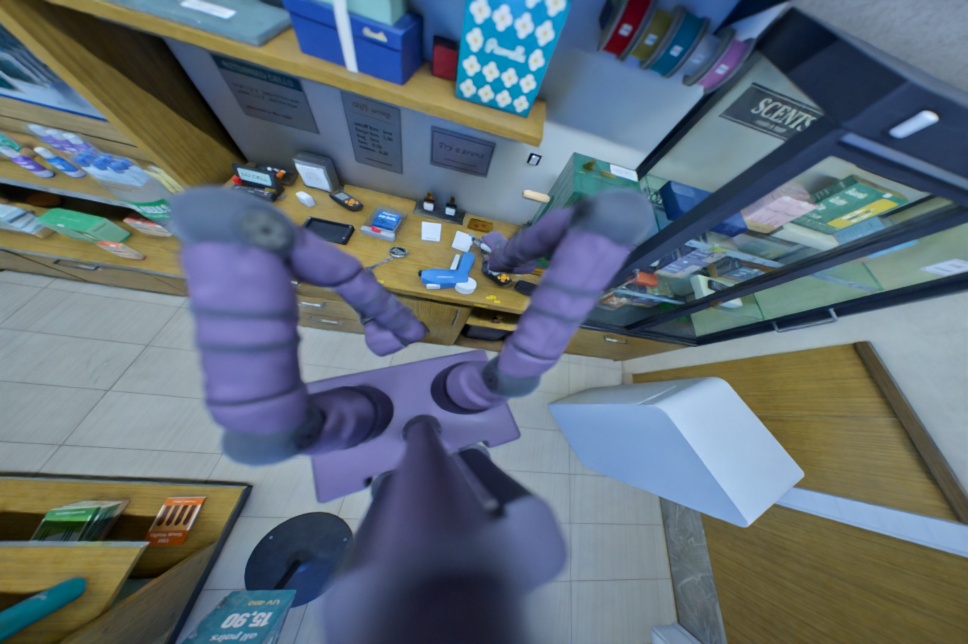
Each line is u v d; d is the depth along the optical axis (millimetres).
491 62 483
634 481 1162
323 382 558
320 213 874
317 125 760
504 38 451
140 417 1193
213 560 1032
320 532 1141
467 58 479
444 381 567
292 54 475
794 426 979
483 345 1661
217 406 286
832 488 857
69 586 624
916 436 732
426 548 69
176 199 222
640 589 1345
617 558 1383
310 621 1038
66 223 970
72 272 1202
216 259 235
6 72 642
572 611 1242
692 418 878
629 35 466
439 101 521
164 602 800
